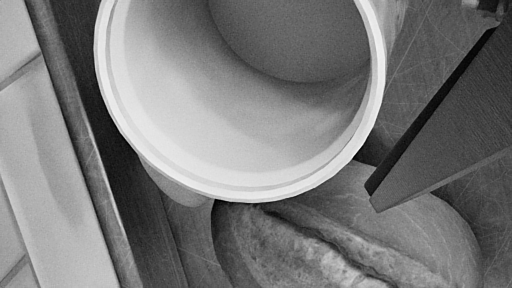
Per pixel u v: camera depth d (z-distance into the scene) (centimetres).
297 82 59.1
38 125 54.3
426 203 56.4
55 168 55.1
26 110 53.4
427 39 57.5
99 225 58.6
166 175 47.3
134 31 48.4
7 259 49.5
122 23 46.8
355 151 44.9
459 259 56.1
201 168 48.0
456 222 57.3
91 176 58.2
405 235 54.6
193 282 66.1
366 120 44.3
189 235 65.0
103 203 58.6
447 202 60.5
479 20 56.5
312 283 55.1
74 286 54.9
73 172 56.9
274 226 56.1
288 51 58.7
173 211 64.7
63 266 54.2
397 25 50.7
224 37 59.2
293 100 56.5
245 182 47.6
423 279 54.8
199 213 64.3
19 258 50.4
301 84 58.8
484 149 11.0
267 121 53.7
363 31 57.3
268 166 48.4
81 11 58.6
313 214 54.9
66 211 55.4
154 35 51.0
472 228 60.7
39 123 54.4
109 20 45.6
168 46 52.6
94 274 57.1
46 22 55.6
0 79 51.7
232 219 57.9
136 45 48.8
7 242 49.7
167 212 64.8
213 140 50.4
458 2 56.5
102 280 57.8
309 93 57.2
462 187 60.0
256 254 56.4
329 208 54.8
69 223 55.5
